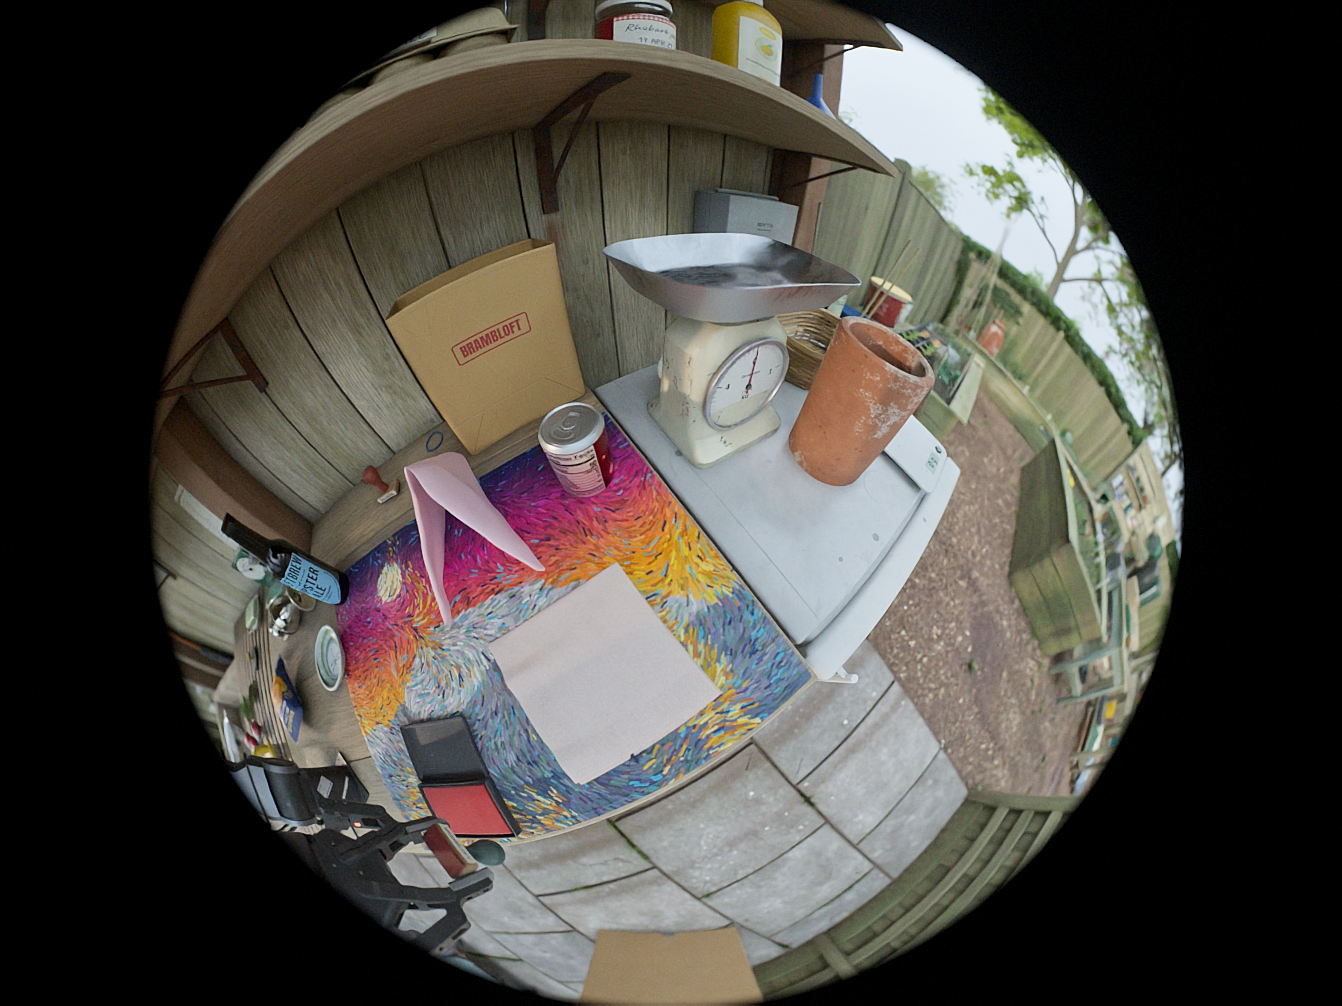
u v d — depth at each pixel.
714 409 0.342
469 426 0.329
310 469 0.248
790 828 0.569
